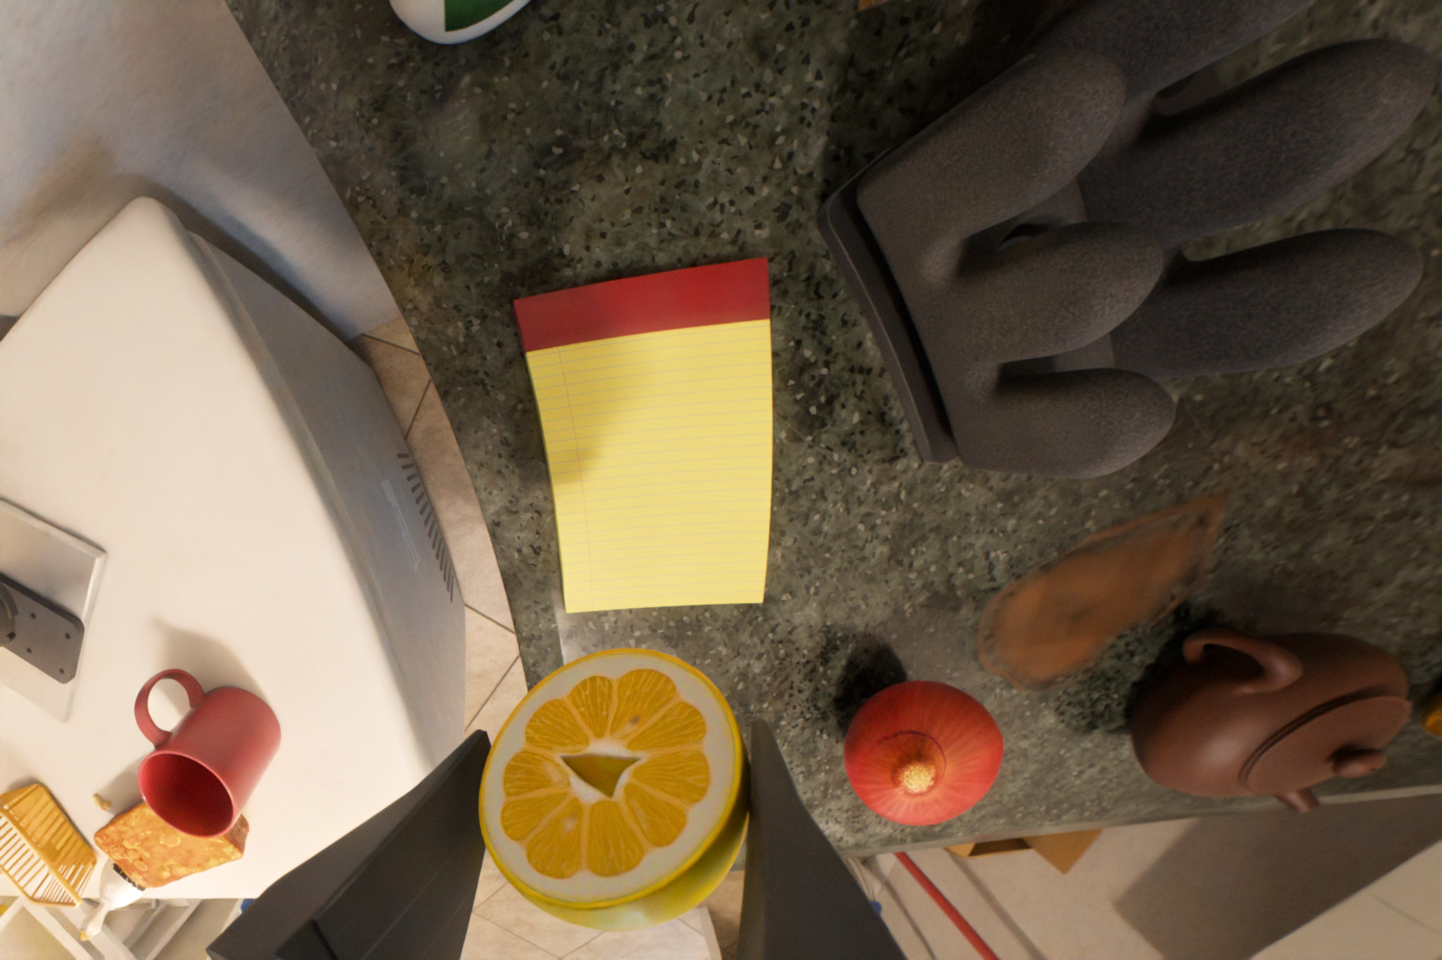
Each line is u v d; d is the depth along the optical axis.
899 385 0.056
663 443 0.118
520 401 0.139
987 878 0.372
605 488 0.142
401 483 0.558
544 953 1.600
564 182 0.072
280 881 0.101
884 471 0.076
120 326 0.208
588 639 0.194
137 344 0.215
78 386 0.244
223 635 0.347
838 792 0.160
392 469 0.524
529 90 0.054
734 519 0.121
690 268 0.071
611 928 0.083
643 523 0.143
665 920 0.077
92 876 0.699
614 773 0.087
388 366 0.688
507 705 1.085
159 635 0.369
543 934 1.540
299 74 0.070
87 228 0.206
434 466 0.796
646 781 0.075
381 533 0.379
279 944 0.084
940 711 0.084
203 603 0.334
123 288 0.190
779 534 0.117
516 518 0.177
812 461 0.092
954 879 0.456
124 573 0.340
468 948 1.756
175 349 0.212
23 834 0.530
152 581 0.337
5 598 0.359
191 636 0.358
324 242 0.324
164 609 0.350
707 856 0.063
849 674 0.128
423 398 0.710
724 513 0.122
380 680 0.324
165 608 0.349
